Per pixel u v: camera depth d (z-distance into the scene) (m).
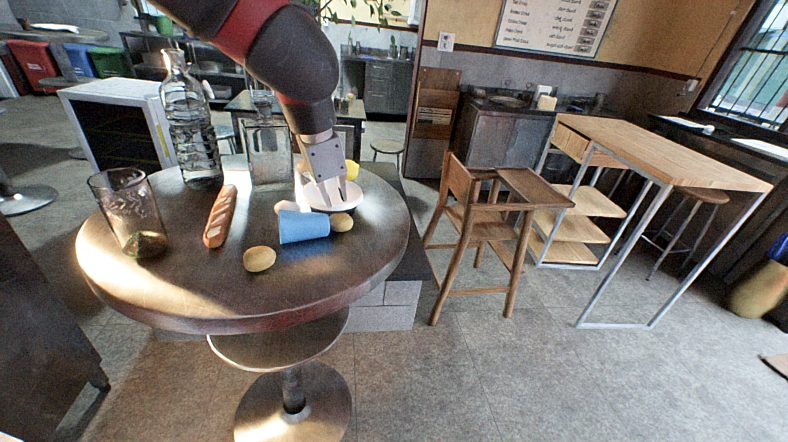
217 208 0.699
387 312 1.641
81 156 2.908
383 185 0.943
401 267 1.491
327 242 0.687
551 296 2.114
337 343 1.634
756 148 2.050
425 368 1.575
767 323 2.138
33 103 3.936
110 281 0.533
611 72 3.078
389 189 0.926
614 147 1.680
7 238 0.905
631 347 1.834
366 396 1.428
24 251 0.955
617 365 1.720
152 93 1.933
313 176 0.588
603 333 1.898
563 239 2.249
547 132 2.751
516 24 2.711
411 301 1.619
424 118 3.033
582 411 1.485
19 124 3.384
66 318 1.105
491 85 2.982
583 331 1.892
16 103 3.871
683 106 2.781
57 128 3.410
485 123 2.622
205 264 0.591
